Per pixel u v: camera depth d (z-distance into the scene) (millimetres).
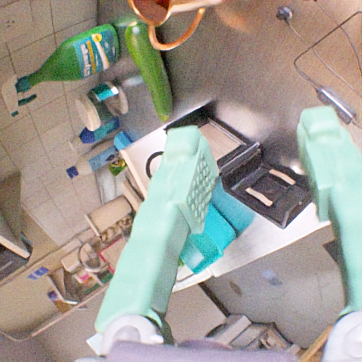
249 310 3641
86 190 1324
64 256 1908
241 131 442
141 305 88
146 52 453
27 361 2813
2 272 1041
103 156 921
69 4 506
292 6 250
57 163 984
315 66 276
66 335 3853
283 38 286
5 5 400
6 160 769
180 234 116
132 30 430
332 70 261
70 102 782
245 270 3034
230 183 410
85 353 3787
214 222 632
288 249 2169
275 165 421
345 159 99
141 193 1093
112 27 553
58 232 1488
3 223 725
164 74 494
